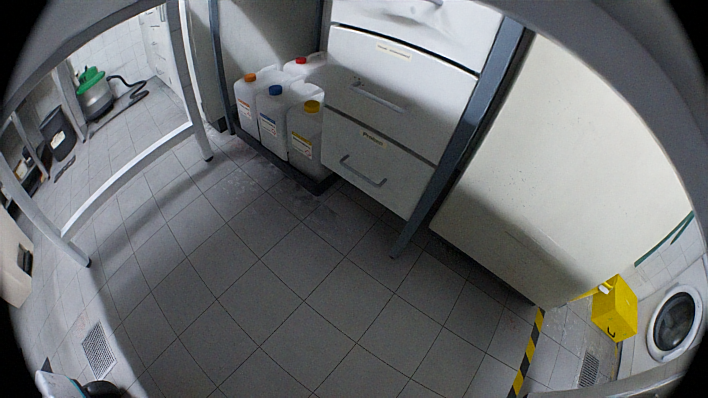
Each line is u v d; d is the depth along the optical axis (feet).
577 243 1.376
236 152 3.203
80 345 0.898
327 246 2.536
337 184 3.087
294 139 2.584
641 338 1.248
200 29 1.938
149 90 4.356
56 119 1.757
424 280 2.438
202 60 2.284
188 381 1.351
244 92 2.663
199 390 1.333
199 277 2.043
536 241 1.682
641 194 0.755
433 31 0.962
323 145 2.139
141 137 3.171
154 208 2.392
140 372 1.179
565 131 1.072
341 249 2.539
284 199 2.824
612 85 0.232
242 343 1.756
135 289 1.716
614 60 0.195
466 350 1.971
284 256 2.385
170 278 1.940
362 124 1.730
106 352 1.085
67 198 1.956
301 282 2.246
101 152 2.782
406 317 2.164
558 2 0.214
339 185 3.082
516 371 1.785
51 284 1.026
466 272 2.552
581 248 1.361
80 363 0.740
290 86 2.681
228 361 1.611
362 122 1.747
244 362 1.646
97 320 1.250
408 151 1.610
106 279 1.615
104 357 1.030
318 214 2.768
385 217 2.878
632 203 0.845
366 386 1.695
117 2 0.419
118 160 2.746
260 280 2.179
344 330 2.015
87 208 1.414
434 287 2.398
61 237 1.059
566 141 1.101
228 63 2.669
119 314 1.457
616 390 0.487
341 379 1.714
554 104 1.034
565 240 1.458
